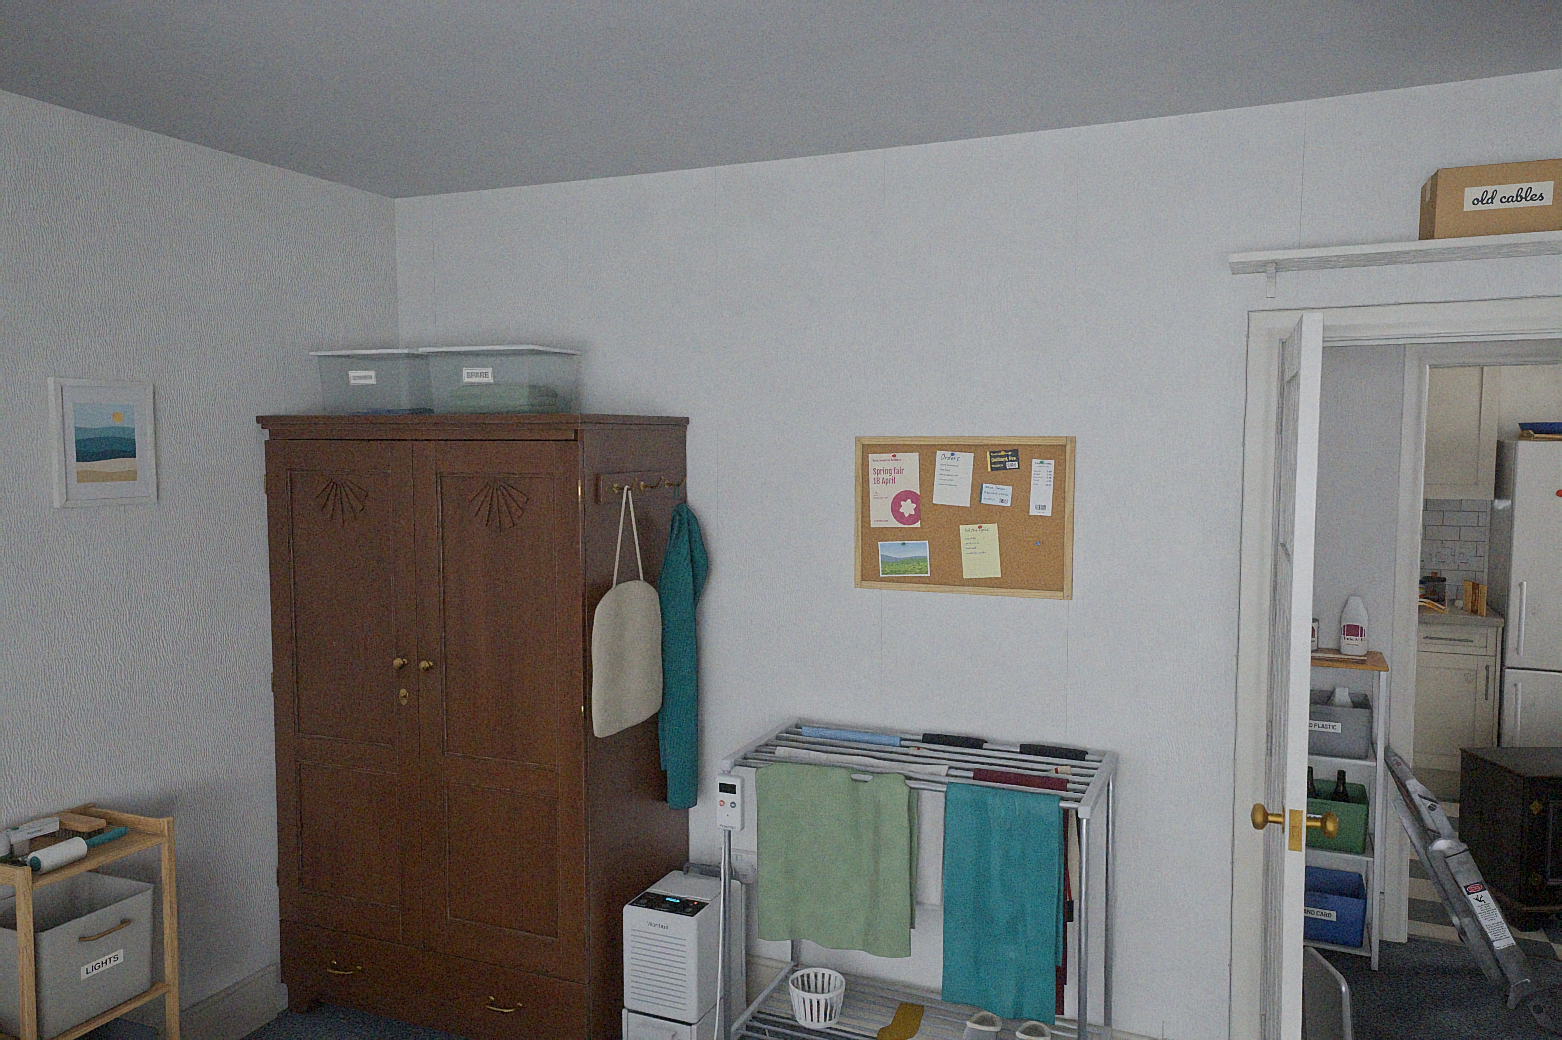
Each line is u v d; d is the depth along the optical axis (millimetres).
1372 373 3939
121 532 3003
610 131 3004
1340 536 4014
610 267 3556
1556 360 3726
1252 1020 2950
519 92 2670
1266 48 2390
